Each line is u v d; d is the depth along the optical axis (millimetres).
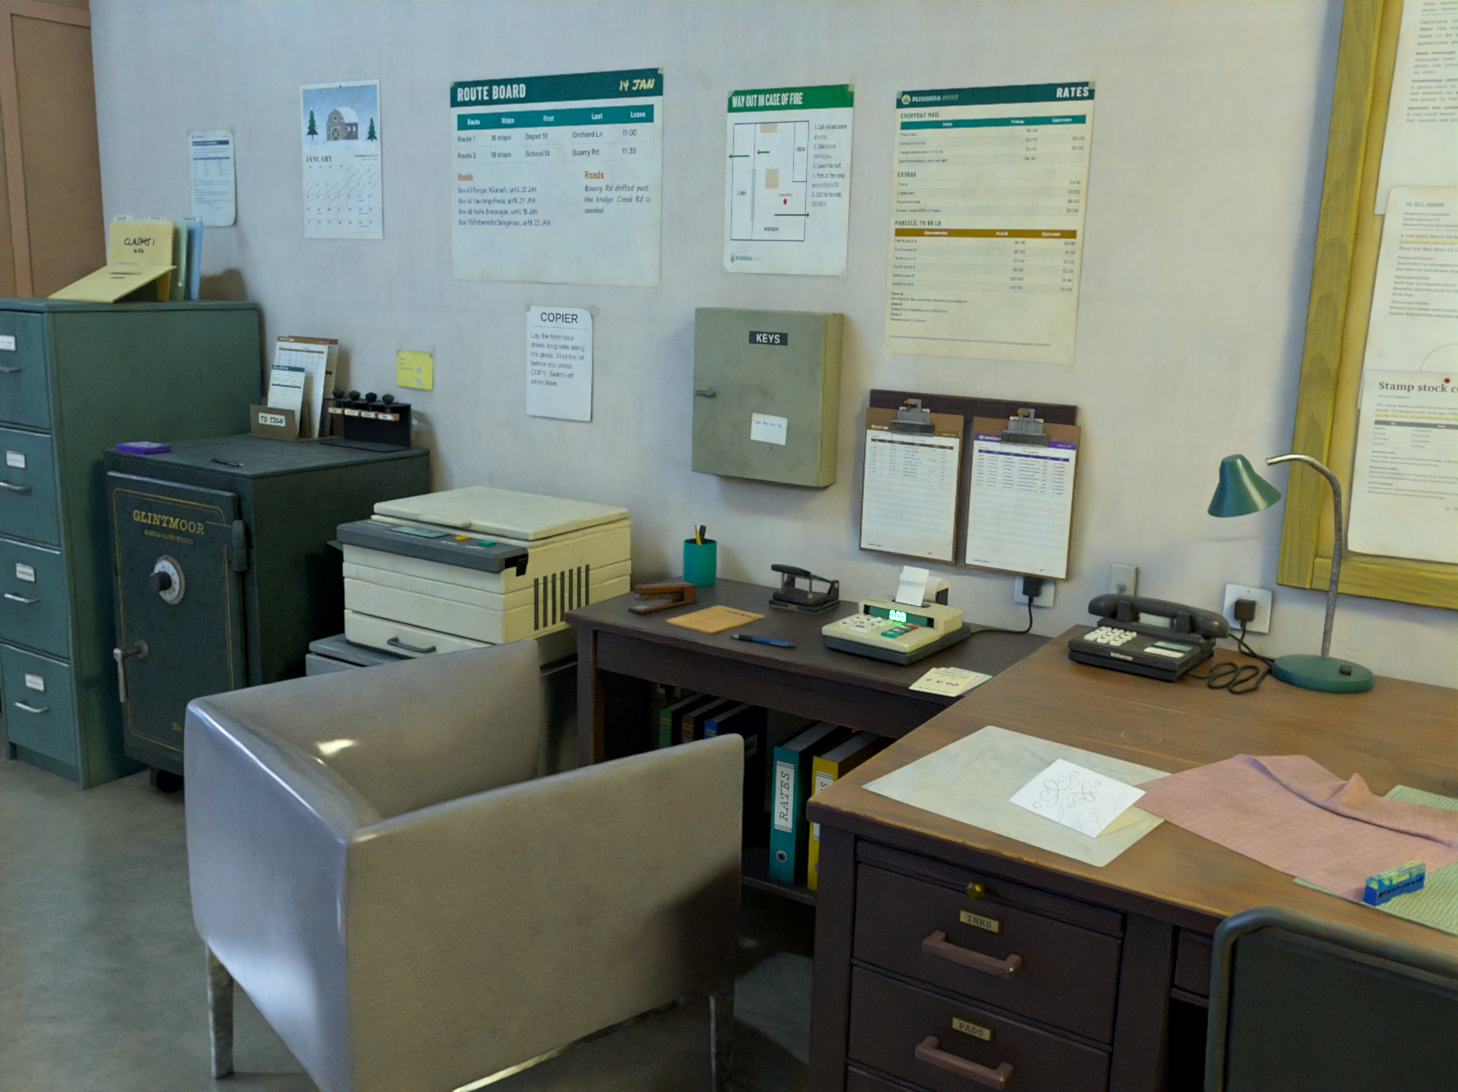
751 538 3096
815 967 1788
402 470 3502
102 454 3532
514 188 3315
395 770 2319
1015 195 2618
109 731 3662
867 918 1729
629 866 2011
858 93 2769
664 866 2057
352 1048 1768
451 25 3347
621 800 1982
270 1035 2510
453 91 3376
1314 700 2212
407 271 3569
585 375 3285
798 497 3008
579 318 3269
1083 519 2650
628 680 3234
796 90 2844
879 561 2920
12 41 3953
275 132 3767
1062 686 2248
